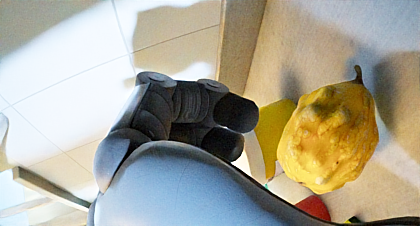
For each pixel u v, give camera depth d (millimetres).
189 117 112
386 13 125
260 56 326
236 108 115
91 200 627
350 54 170
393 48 128
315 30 203
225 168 52
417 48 109
